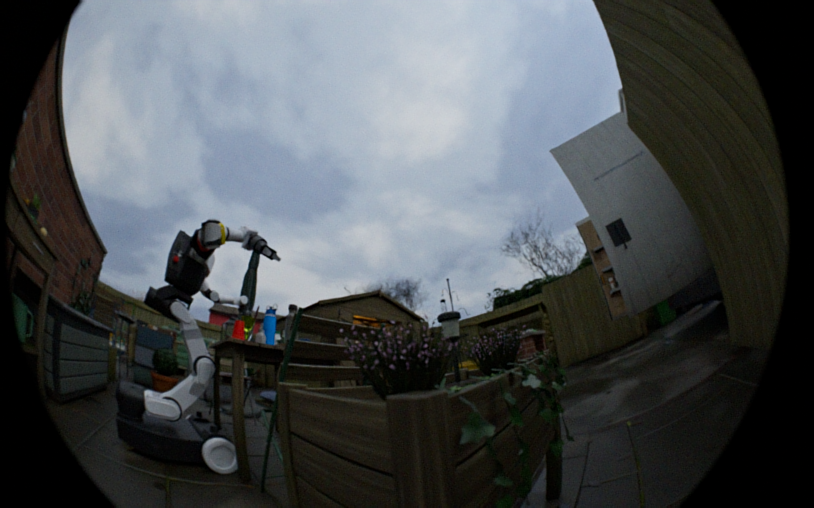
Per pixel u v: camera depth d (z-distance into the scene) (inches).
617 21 17.00
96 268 46.77
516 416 9.90
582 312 134.10
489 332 220.13
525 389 15.23
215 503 10.49
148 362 62.95
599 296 128.35
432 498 5.10
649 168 43.02
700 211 21.39
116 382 35.80
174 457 15.39
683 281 29.35
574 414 41.22
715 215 15.69
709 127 10.17
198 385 31.54
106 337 32.33
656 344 61.01
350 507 6.84
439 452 6.58
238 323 39.72
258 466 28.59
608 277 92.68
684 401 12.03
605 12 17.90
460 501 5.83
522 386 14.98
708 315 36.51
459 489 6.24
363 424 8.87
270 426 22.70
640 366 48.59
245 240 43.97
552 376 22.52
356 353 15.09
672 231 34.93
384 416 8.34
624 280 43.26
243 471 21.86
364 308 213.57
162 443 15.31
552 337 167.82
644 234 41.82
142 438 12.59
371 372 13.97
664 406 16.46
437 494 5.32
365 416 8.99
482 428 7.54
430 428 6.96
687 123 15.90
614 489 7.30
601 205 53.76
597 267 99.03
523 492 6.63
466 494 6.26
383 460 7.32
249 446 38.69
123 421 11.54
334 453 9.63
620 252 46.34
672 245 34.29
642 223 42.88
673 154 25.67
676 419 10.06
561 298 149.70
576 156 63.21
